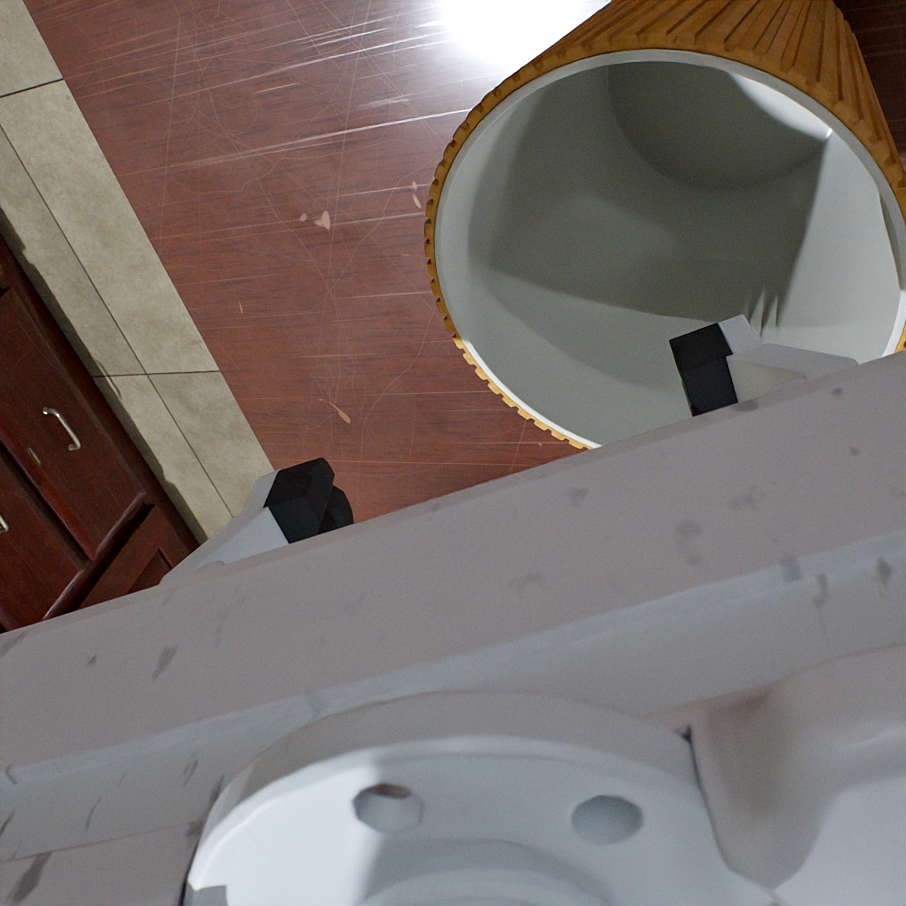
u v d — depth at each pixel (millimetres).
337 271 366
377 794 85
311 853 84
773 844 70
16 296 1751
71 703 129
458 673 107
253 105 326
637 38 158
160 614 140
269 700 113
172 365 1875
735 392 163
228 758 110
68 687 133
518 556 117
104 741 118
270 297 388
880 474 103
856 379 121
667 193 284
